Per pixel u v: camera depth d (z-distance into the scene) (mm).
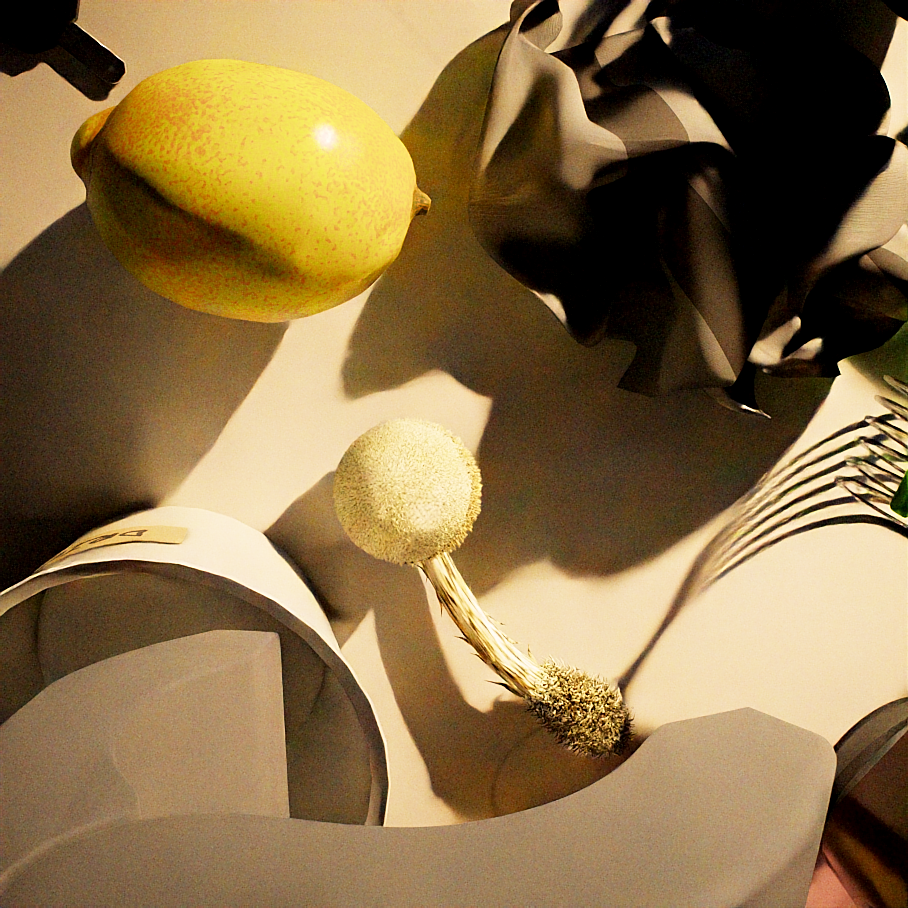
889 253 300
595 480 348
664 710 375
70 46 282
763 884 96
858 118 319
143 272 253
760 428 354
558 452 344
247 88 238
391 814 366
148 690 132
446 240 321
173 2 287
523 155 295
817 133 316
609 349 338
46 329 305
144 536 270
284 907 86
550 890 91
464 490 305
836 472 364
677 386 300
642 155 279
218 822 100
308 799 311
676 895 90
